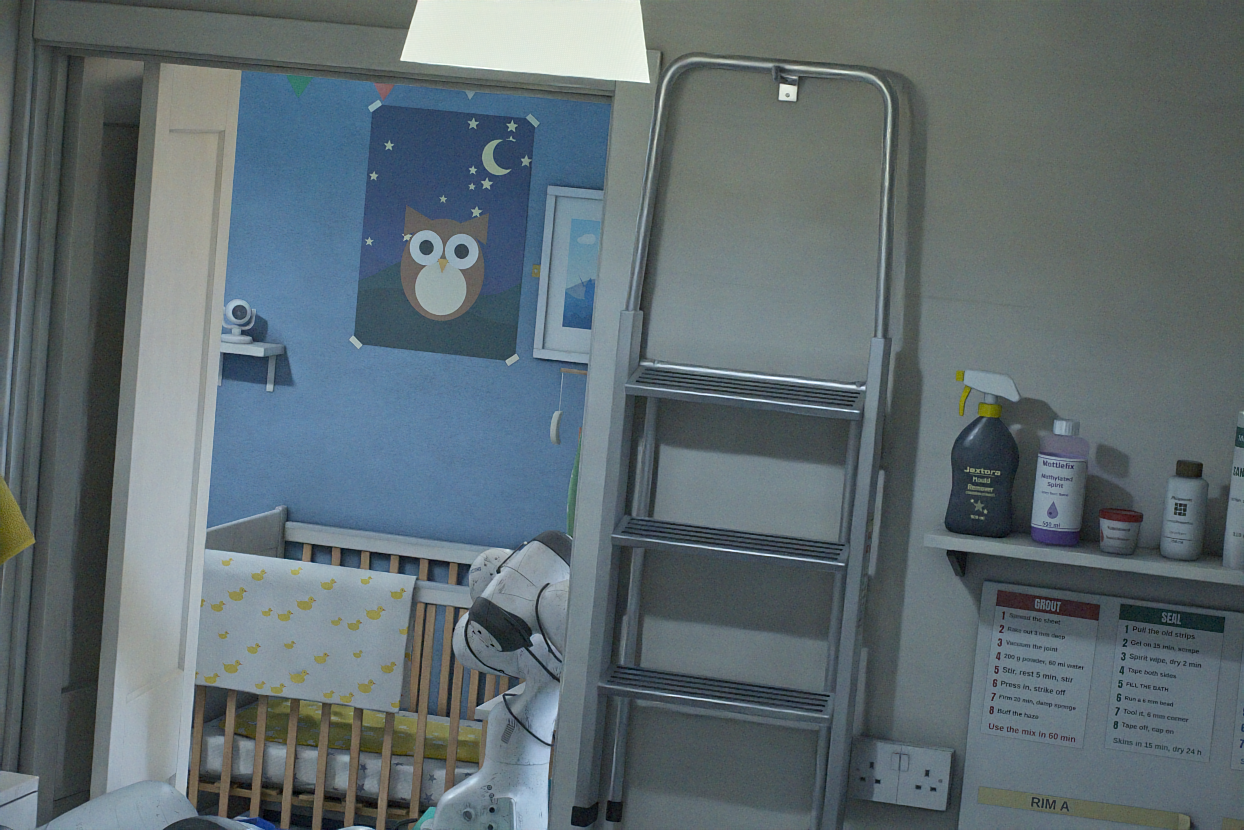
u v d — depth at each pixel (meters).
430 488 7.834
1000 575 4.571
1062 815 4.560
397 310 7.822
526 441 7.761
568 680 4.735
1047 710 4.554
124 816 2.630
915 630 4.609
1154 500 4.506
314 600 7.207
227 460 7.968
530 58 3.651
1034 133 4.513
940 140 4.548
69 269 5.010
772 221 4.621
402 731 7.519
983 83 4.527
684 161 4.648
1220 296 4.462
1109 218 4.494
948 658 4.599
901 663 4.618
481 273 7.758
